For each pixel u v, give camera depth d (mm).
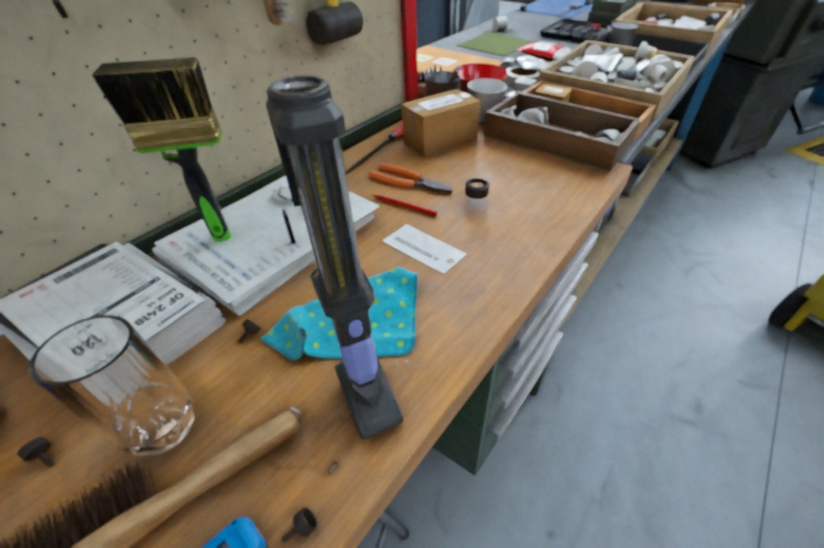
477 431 923
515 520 1177
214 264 620
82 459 442
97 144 588
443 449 1107
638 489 1234
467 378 511
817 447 1324
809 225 2153
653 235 2106
